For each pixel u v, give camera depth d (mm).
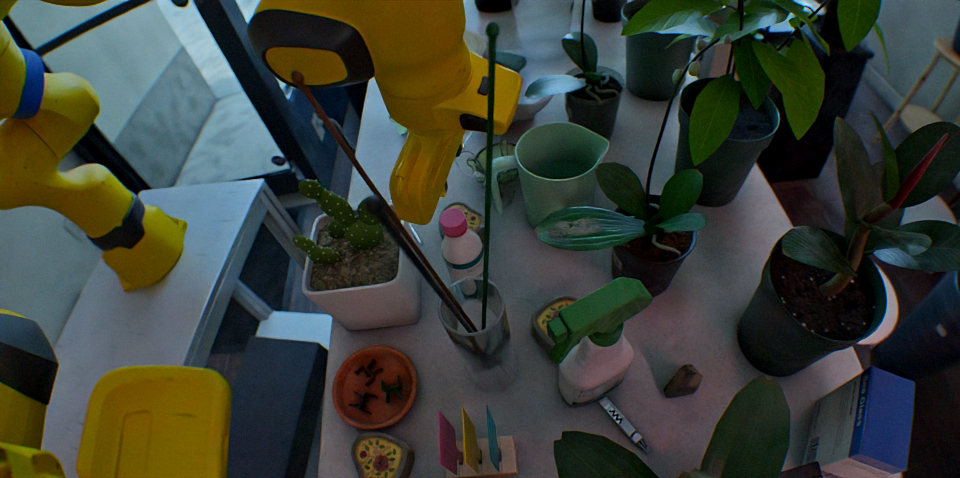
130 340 667
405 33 297
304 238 527
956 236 279
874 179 377
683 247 525
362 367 594
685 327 563
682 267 618
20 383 210
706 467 327
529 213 677
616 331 395
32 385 220
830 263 322
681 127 602
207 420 204
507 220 724
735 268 599
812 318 399
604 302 356
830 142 1382
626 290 357
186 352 635
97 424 171
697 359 534
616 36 1013
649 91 828
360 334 642
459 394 565
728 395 497
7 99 399
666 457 470
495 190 643
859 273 412
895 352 988
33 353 223
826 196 1474
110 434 176
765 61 415
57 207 556
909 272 1214
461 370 585
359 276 557
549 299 626
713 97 494
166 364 626
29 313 1247
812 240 344
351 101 2114
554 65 970
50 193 528
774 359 461
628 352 463
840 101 1238
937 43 1128
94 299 743
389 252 570
